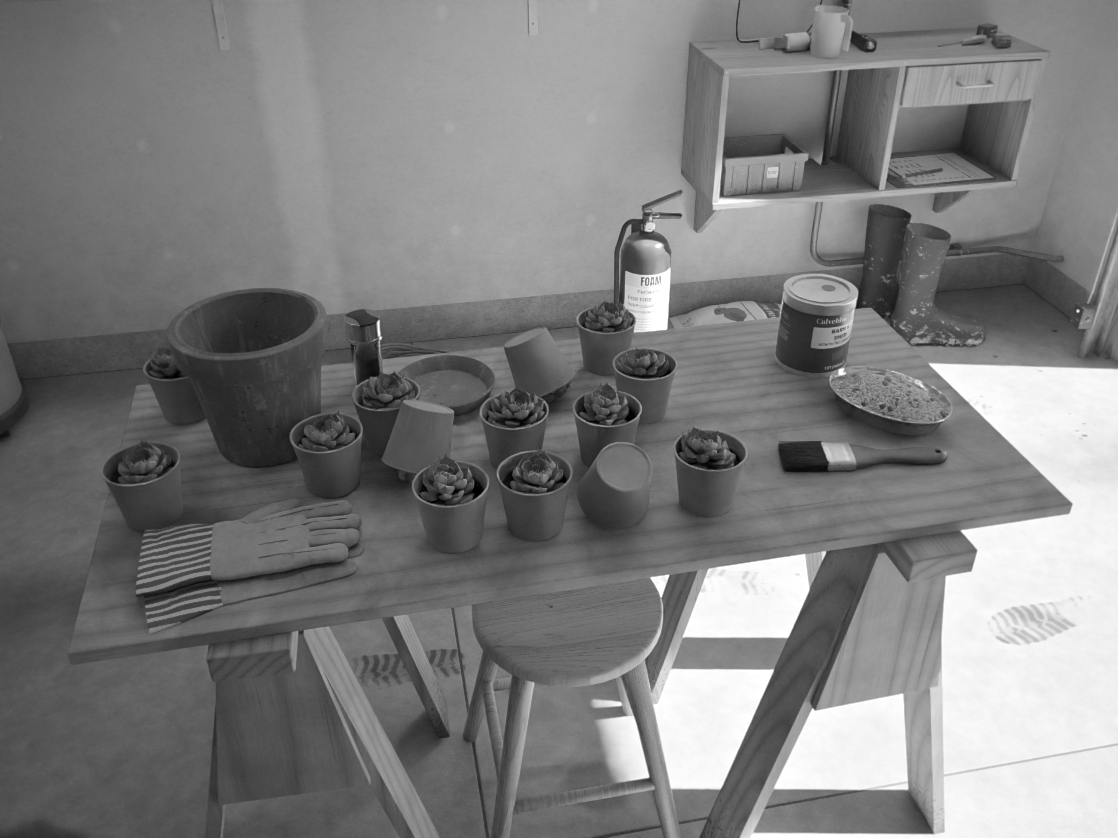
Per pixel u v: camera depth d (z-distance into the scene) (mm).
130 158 2714
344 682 1314
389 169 2868
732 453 1260
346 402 1495
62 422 2795
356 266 3004
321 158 2814
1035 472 1349
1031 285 3478
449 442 1312
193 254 2888
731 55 2714
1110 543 2365
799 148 2846
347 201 2893
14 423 2692
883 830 1737
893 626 1388
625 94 2886
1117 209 2841
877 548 1310
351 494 1310
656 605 1552
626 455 1214
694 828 1740
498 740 1659
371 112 2774
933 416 1406
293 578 1167
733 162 2781
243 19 2587
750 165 2798
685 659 2064
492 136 2875
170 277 2911
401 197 2918
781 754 1506
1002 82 2763
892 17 2919
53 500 2504
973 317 3310
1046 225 3367
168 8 2540
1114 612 2176
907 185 2902
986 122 3033
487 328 3200
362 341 1470
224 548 1182
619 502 1205
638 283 2901
